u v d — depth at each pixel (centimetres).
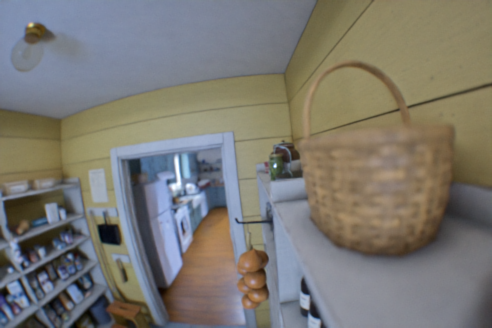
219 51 113.1
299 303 55.1
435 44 21.7
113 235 157.5
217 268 314.0
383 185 18.1
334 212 25.0
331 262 21.5
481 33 9.8
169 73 132.6
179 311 197.7
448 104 23.1
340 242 24.8
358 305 12.9
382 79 31.3
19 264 56.5
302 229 33.9
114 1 47.8
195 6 66.9
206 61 124.6
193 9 68.7
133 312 137.5
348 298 14.3
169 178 437.3
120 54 88.8
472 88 16.3
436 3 16.4
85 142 159.1
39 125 122.7
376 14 36.1
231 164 160.6
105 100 152.0
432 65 24.6
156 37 83.9
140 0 53.4
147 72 122.2
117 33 69.3
